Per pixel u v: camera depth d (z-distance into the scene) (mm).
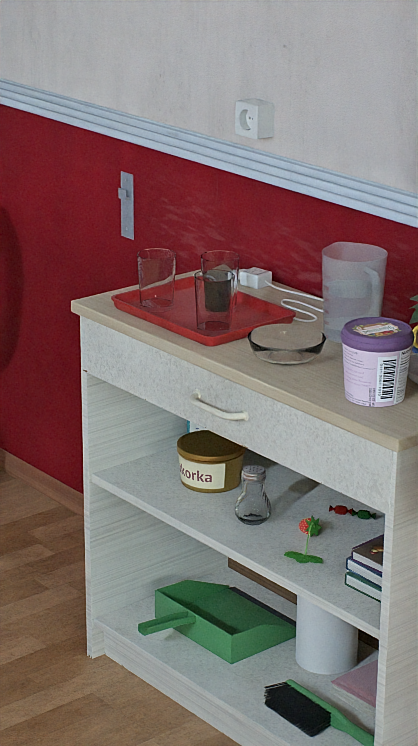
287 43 3064
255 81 3155
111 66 3491
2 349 4085
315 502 3086
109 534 3275
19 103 3768
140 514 3313
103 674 3285
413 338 2603
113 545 3289
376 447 2549
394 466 2531
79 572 3680
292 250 3181
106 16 3466
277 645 3215
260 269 3184
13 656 3346
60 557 3746
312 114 3055
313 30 3004
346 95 2977
